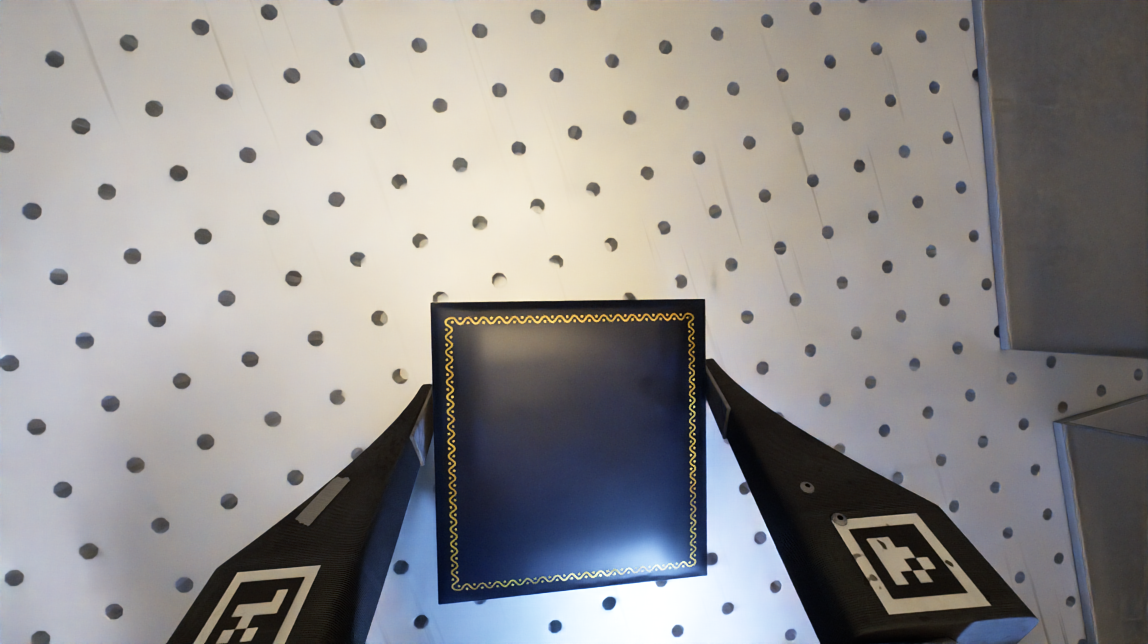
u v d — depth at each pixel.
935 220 0.206
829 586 0.081
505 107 0.176
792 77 0.194
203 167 0.161
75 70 0.155
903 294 0.204
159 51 0.158
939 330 0.207
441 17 0.172
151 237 0.159
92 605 0.159
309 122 0.166
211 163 0.162
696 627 0.193
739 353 0.193
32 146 0.153
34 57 0.153
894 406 0.205
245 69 0.163
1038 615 0.219
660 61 0.185
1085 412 0.220
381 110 0.170
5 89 0.152
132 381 0.159
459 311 0.129
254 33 0.163
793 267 0.196
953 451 0.210
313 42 0.166
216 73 0.161
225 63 0.162
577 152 0.181
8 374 0.154
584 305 0.135
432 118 0.173
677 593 0.191
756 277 0.194
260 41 0.163
